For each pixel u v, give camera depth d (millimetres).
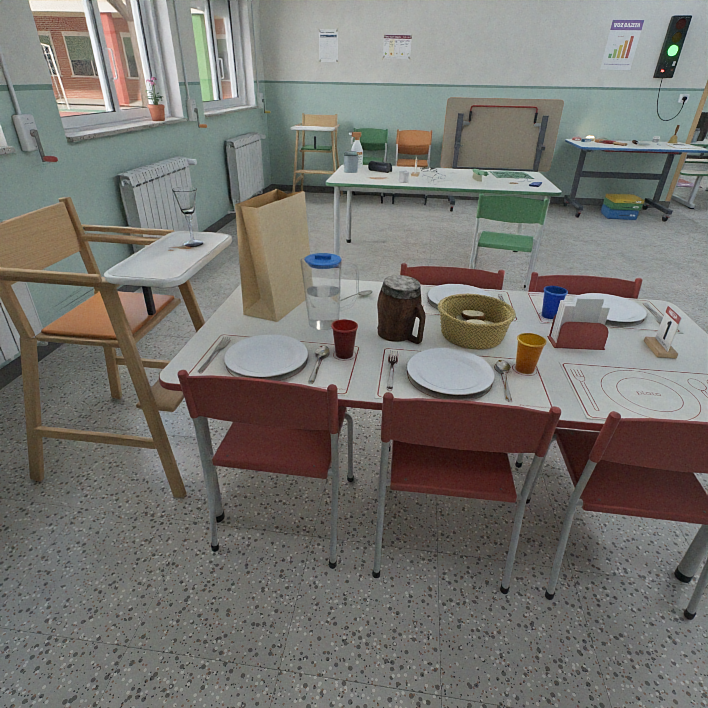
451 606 1334
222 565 1432
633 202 4975
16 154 2192
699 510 1201
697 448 1060
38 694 1133
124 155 2985
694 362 1360
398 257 3900
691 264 3866
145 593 1352
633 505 1211
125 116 3193
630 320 1536
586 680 1178
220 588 1368
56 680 1159
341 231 4521
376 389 1210
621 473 1314
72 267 2608
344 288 1787
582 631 1282
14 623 1275
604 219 5072
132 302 1676
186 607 1318
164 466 1593
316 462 1323
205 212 4197
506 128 5112
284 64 5335
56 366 2374
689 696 1154
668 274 3658
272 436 1421
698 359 1375
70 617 1290
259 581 1389
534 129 5082
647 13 4703
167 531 1534
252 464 1315
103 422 2003
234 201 4613
